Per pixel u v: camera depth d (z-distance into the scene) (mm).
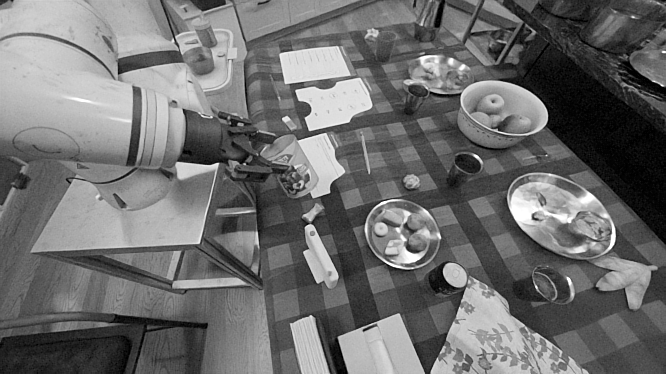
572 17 820
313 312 511
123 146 269
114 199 652
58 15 280
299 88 909
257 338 1135
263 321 1171
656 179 799
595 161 886
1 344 772
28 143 228
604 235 571
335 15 2764
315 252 499
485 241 594
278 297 529
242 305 1209
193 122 322
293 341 418
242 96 2046
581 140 929
